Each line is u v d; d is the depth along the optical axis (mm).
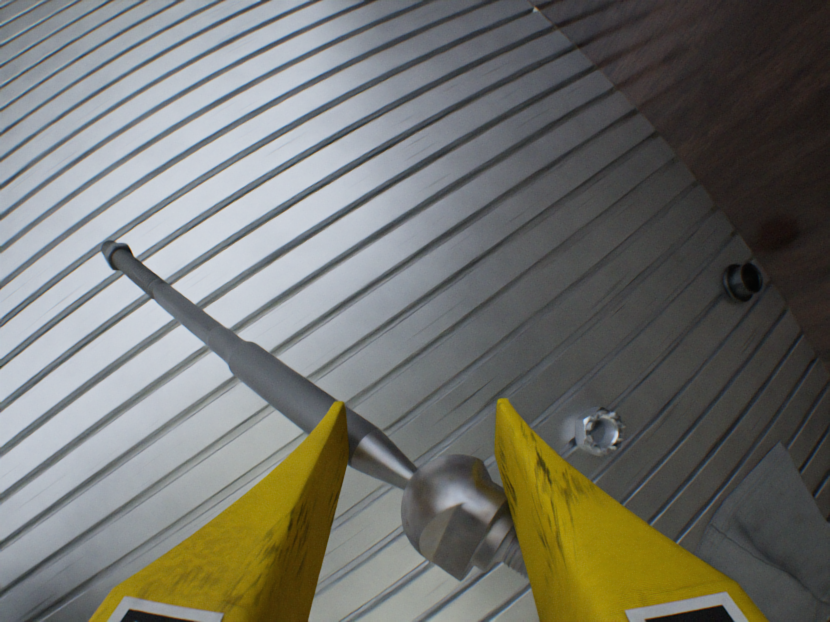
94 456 420
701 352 503
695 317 514
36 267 462
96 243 475
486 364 479
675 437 475
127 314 471
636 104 580
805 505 463
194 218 492
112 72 533
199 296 471
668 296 517
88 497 409
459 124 548
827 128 368
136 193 493
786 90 384
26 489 402
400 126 540
